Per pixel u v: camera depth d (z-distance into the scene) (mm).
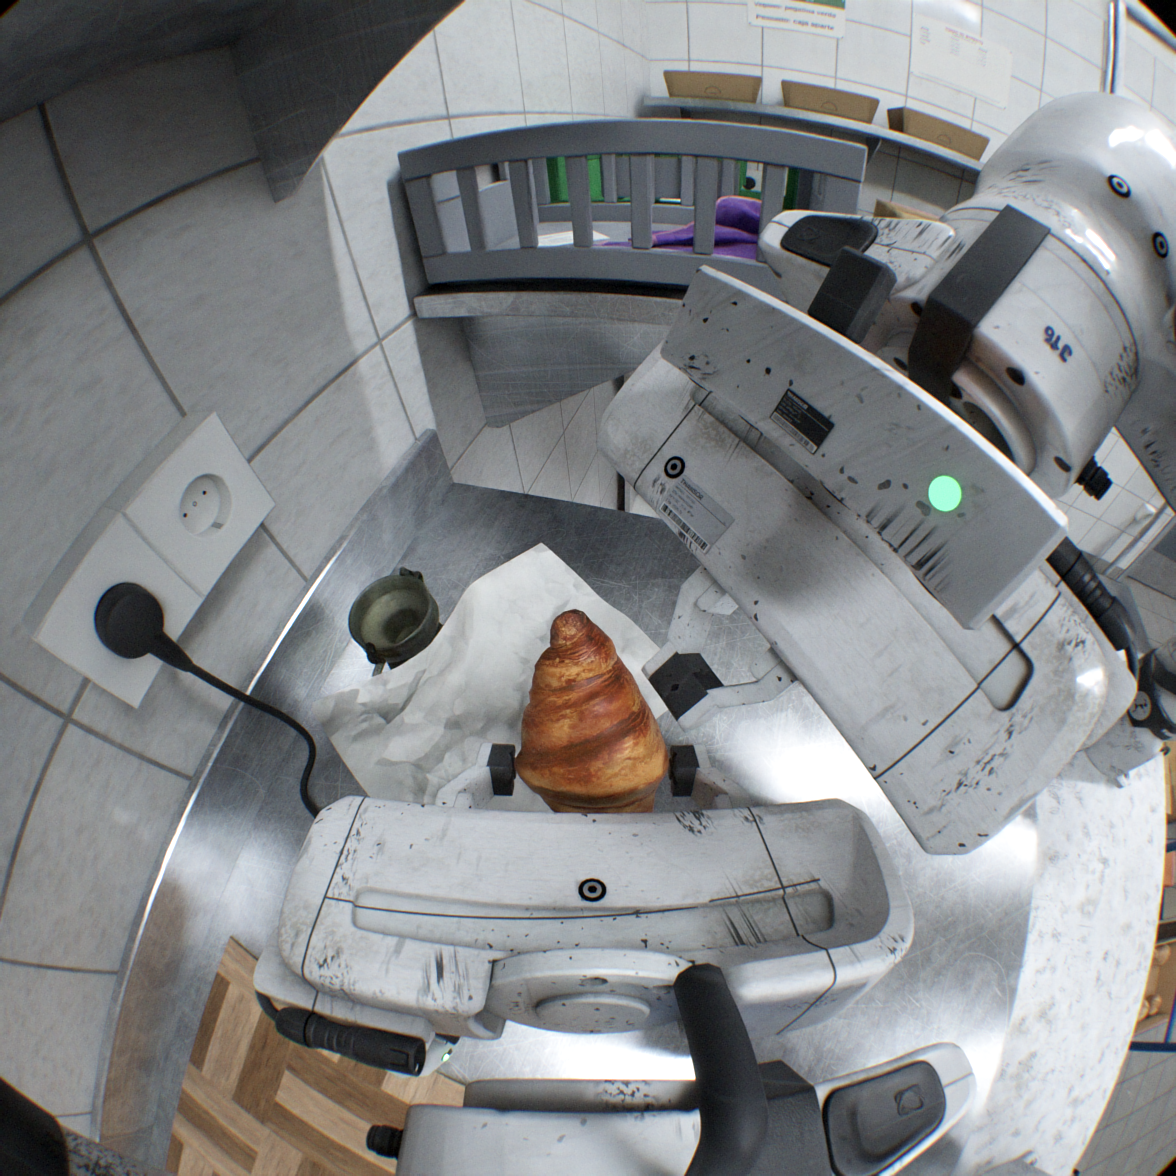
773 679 137
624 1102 55
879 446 65
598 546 468
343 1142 160
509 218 450
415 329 414
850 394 67
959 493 55
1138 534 1042
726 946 101
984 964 203
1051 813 339
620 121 222
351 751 327
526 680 387
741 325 81
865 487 69
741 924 107
